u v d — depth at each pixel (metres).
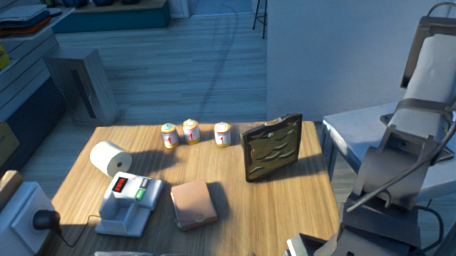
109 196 0.628
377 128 0.829
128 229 0.628
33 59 2.829
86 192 0.740
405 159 0.321
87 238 0.640
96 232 0.641
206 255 0.591
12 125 2.429
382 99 2.229
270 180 0.728
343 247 0.289
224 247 0.602
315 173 0.735
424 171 0.308
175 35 4.014
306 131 0.860
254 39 3.727
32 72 2.812
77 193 0.739
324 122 0.892
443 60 0.388
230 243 0.607
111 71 3.322
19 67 2.655
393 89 2.175
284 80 2.170
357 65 2.075
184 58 3.448
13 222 0.507
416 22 1.884
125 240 0.629
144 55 3.588
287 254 0.412
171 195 0.703
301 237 0.412
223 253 0.592
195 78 3.066
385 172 0.322
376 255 0.274
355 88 2.184
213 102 2.702
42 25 2.506
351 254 0.293
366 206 0.318
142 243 0.621
